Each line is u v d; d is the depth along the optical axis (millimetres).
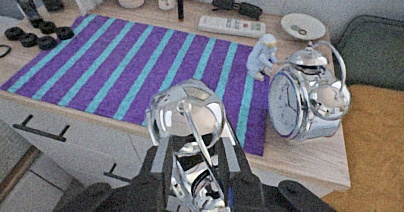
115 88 421
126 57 475
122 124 378
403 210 562
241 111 399
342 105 253
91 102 399
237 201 85
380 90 551
